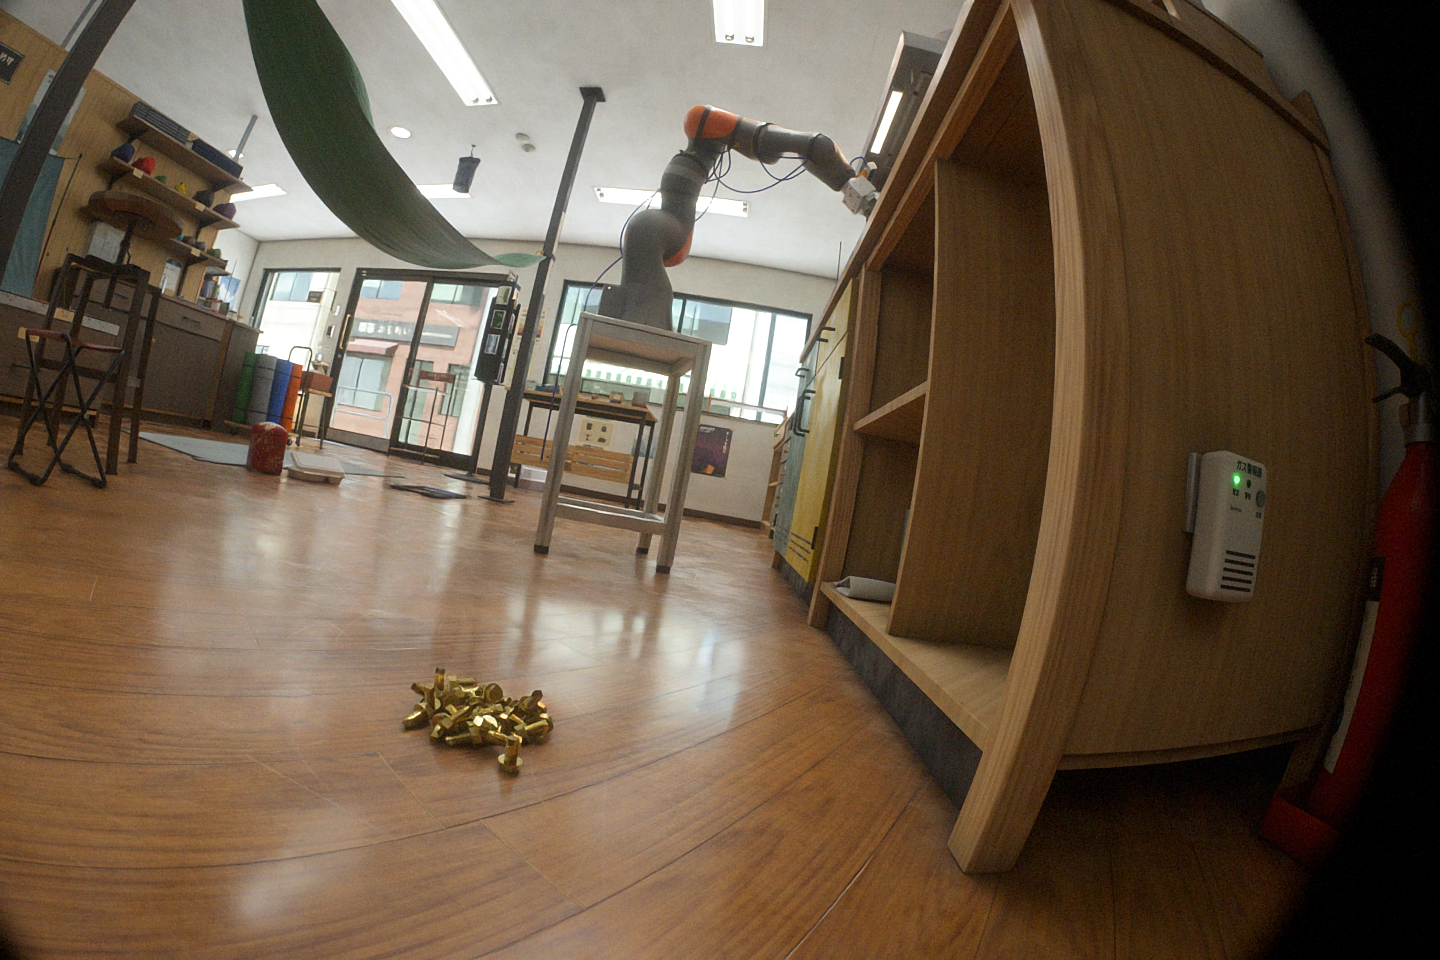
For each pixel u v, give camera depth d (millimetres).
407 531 1346
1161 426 282
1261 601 249
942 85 554
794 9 1962
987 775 304
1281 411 254
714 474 5133
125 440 1551
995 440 651
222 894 158
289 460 2438
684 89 2780
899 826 353
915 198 814
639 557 1762
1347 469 226
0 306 993
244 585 609
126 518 685
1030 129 563
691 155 1621
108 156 2020
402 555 1058
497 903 229
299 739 330
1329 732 195
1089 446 287
